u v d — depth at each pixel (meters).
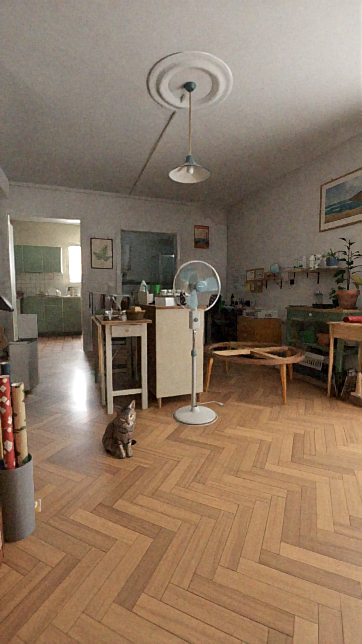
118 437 1.626
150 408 2.354
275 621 0.796
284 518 1.183
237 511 1.225
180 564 0.977
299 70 2.081
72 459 1.614
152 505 1.261
